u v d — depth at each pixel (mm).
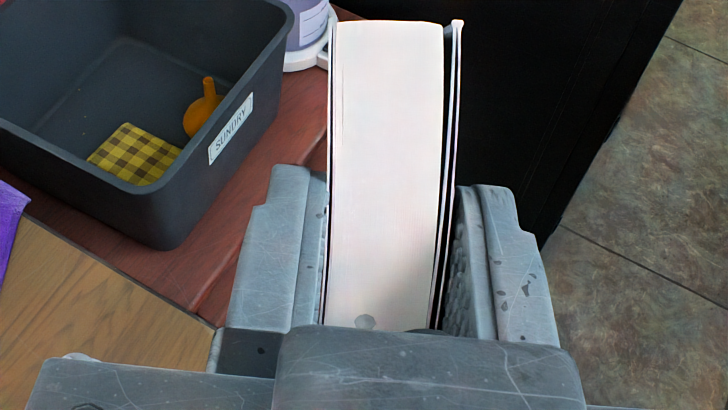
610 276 1360
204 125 595
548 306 121
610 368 1268
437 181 139
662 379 1263
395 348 76
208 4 711
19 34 675
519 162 959
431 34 134
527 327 116
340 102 136
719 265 1388
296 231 127
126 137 722
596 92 802
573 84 809
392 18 876
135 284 494
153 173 702
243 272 119
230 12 705
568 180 934
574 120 852
